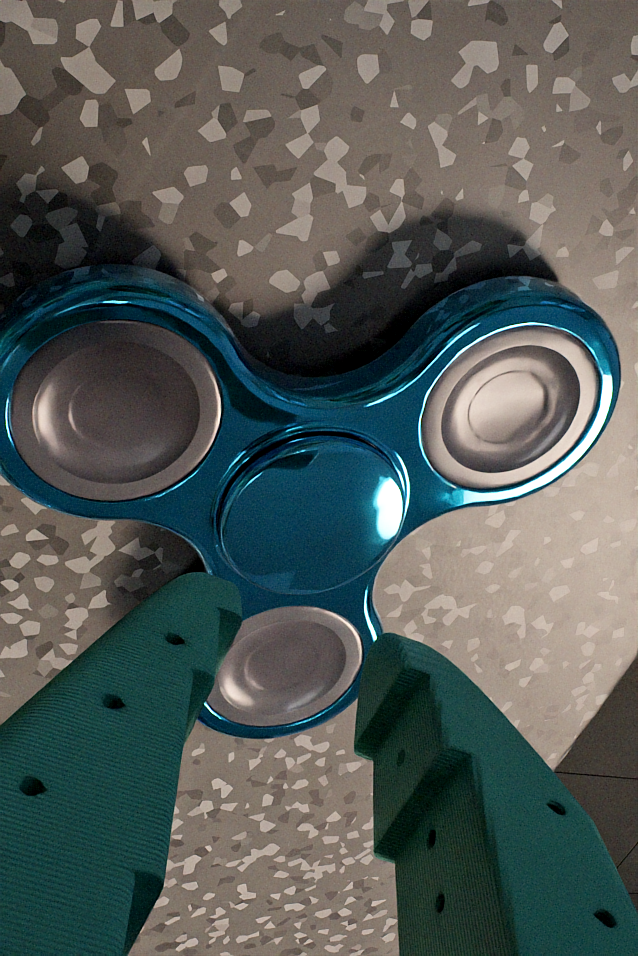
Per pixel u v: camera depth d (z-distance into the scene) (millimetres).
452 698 86
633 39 105
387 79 102
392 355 114
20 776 60
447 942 72
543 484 124
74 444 107
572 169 112
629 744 1765
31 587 128
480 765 79
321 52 99
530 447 121
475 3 99
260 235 108
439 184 109
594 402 119
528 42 103
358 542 119
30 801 58
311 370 119
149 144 100
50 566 126
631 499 144
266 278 111
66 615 132
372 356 120
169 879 170
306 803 166
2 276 104
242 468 112
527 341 112
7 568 125
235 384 106
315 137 103
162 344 101
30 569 126
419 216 111
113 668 71
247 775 159
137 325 100
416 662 90
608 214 116
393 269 114
